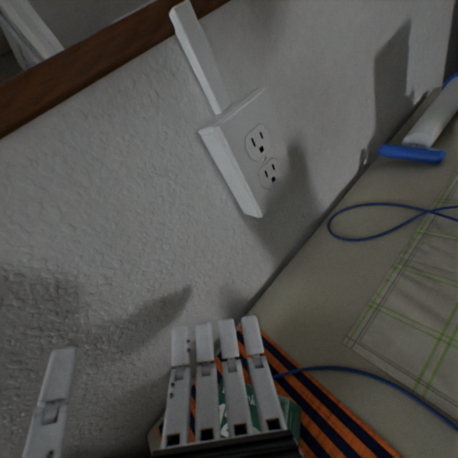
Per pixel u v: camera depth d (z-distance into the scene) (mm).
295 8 228
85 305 191
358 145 386
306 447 190
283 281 322
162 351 258
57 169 153
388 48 352
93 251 182
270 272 341
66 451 222
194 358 296
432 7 397
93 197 171
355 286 266
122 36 149
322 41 264
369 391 196
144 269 214
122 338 222
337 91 308
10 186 141
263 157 217
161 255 220
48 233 160
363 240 304
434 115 355
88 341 202
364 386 199
